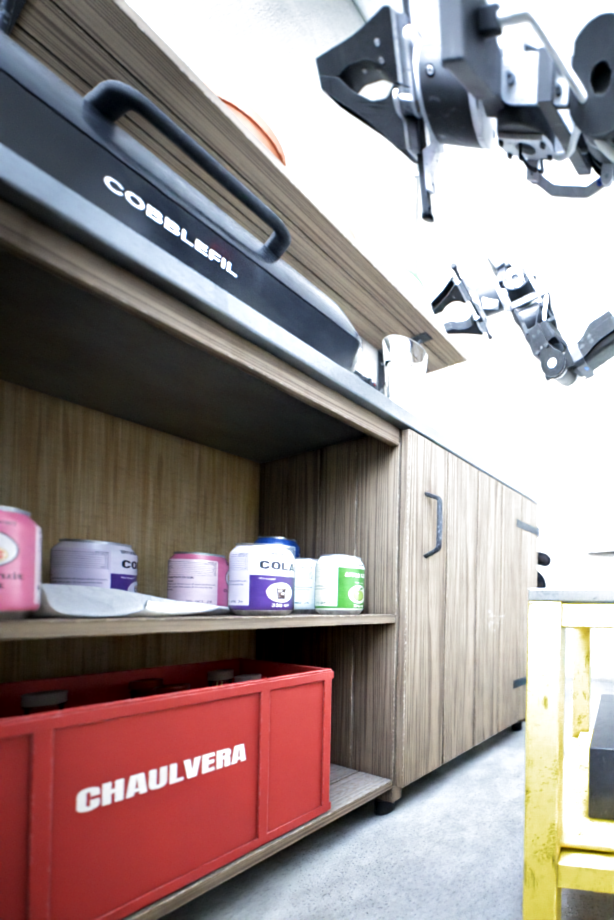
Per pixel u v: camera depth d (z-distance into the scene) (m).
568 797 0.434
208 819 0.374
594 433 1.737
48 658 0.507
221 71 0.684
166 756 0.344
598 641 1.697
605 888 0.331
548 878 0.337
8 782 0.267
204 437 0.629
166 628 0.339
